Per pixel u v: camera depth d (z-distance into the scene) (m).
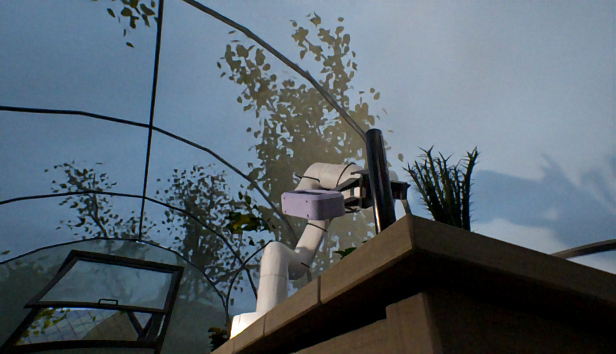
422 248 0.236
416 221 0.249
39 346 2.745
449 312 0.266
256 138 1.894
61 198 2.571
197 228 2.966
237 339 0.612
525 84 0.908
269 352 0.594
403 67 1.194
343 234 1.639
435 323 0.254
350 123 1.440
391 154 1.331
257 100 1.714
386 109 1.312
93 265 3.081
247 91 1.706
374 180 0.403
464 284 0.282
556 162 0.831
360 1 1.196
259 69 1.595
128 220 3.050
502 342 0.292
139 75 1.750
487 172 0.989
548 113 0.867
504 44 0.933
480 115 1.009
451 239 0.255
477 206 1.010
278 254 0.895
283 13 1.369
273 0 1.352
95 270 3.024
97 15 1.491
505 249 0.277
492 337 0.290
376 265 0.270
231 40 1.551
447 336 0.252
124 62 1.677
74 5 1.460
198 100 1.841
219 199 2.479
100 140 2.139
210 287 3.475
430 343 0.248
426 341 0.252
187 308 3.275
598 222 0.756
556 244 0.812
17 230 2.677
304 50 1.432
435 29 1.073
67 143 2.100
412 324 0.270
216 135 2.039
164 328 3.085
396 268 0.259
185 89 1.803
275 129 1.784
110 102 1.896
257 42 1.495
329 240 1.746
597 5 0.814
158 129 2.085
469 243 0.261
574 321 0.341
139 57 1.663
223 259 3.033
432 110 1.144
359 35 1.255
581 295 0.286
